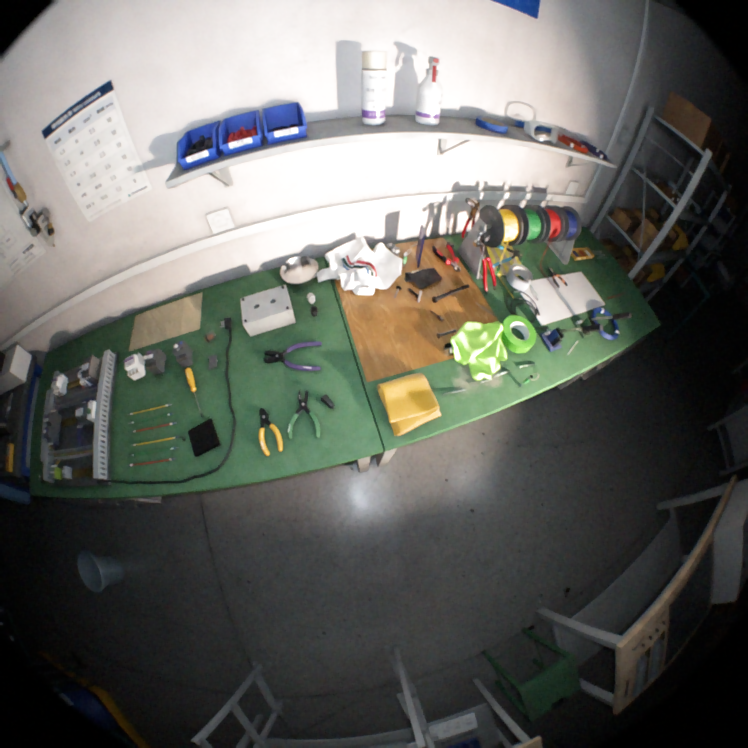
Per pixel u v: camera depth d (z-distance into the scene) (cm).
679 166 91.7
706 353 180.8
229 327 94.5
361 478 143.8
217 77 45.6
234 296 104.0
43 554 79.1
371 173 89.1
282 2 31.4
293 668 82.1
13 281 53.3
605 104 64.1
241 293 104.7
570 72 53.8
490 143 85.3
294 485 141.1
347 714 62.1
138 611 84.8
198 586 104.8
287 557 120.2
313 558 120.7
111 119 39.4
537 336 95.0
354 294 103.6
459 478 142.6
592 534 115.3
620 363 177.2
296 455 74.9
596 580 97.1
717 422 119.6
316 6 34.8
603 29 28.7
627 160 90.1
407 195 100.2
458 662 83.1
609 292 109.2
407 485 141.6
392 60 54.1
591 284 111.0
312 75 54.2
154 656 66.3
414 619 101.7
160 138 53.3
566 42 41.6
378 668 84.3
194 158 51.7
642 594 68.7
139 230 74.8
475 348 89.5
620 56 37.6
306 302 101.9
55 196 45.4
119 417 77.2
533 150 89.4
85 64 19.1
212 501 133.2
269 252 106.2
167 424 77.2
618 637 34.7
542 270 113.5
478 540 123.8
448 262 110.5
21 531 79.3
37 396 77.2
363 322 97.3
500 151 89.0
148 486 66.5
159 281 96.6
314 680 78.0
